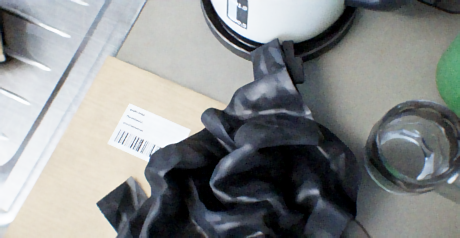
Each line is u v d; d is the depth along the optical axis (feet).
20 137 1.965
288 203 1.707
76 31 2.073
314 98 1.928
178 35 2.030
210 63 1.990
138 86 1.966
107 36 2.036
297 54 1.901
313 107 1.919
